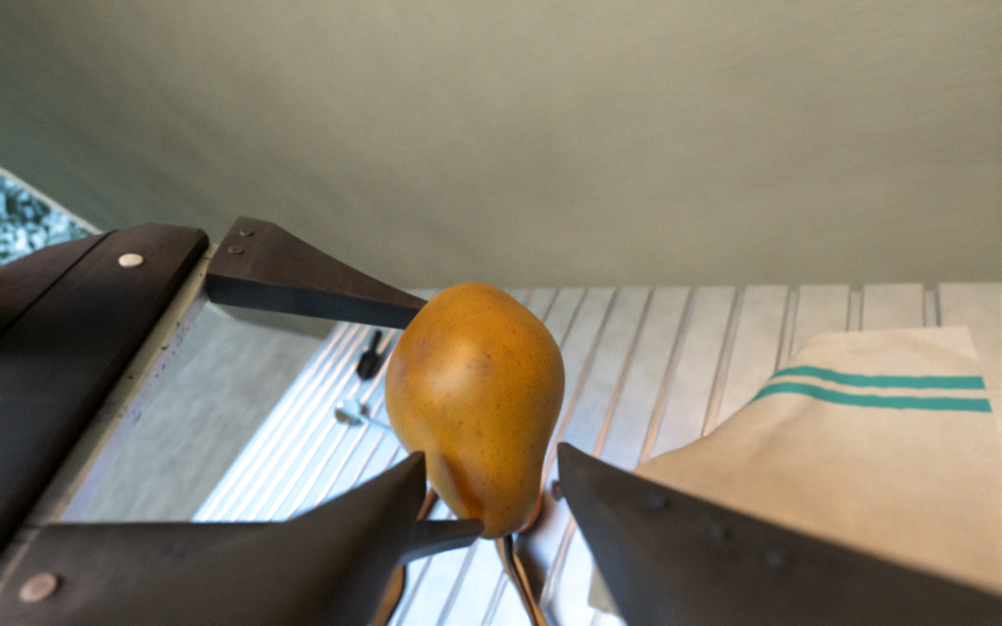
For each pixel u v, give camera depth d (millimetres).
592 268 800
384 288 165
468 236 908
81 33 942
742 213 552
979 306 328
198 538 88
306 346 2933
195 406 3377
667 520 58
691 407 401
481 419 115
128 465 3359
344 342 890
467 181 755
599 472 84
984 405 290
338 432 693
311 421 761
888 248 500
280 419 828
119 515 2850
